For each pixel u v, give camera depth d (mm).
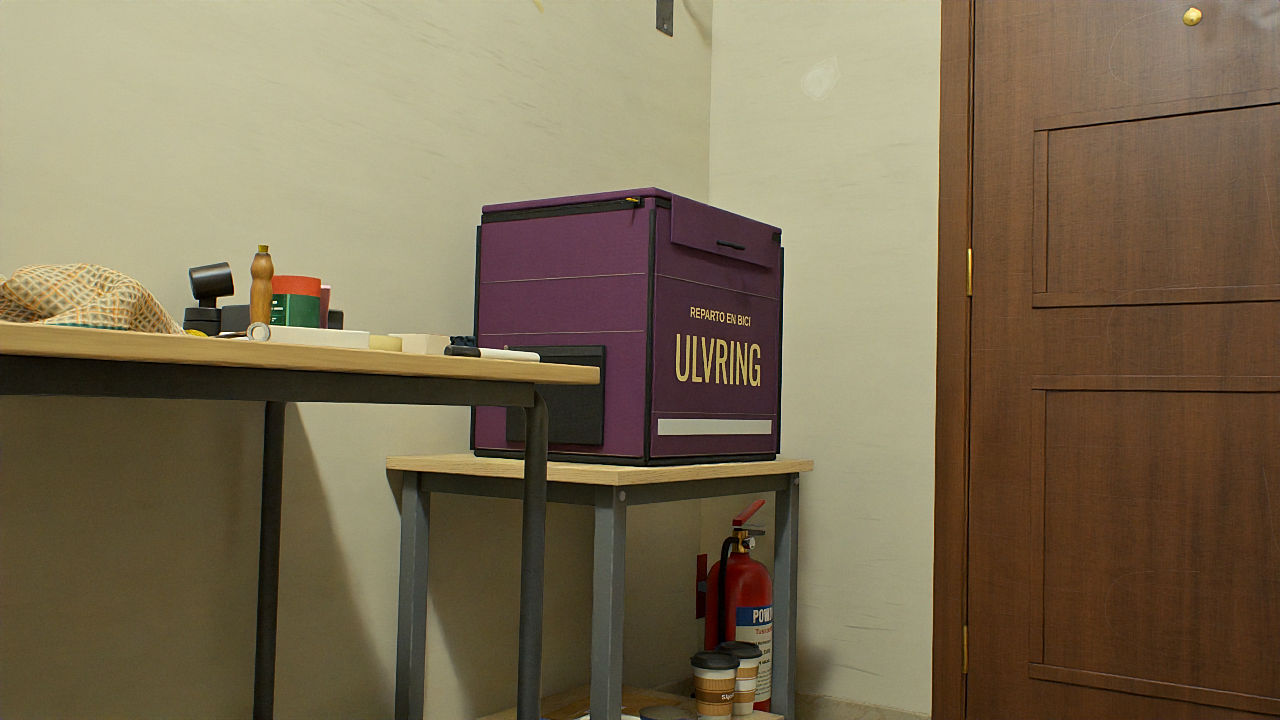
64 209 1423
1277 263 2064
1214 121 2135
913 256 2457
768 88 2683
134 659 1500
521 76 2172
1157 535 2155
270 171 1685
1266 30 2093
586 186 2345
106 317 912
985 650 2328
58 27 1418
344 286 1803
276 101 1694
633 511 2486
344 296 1803
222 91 1616
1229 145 2119
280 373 1027
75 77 1436
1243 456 2079
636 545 2496
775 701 2102
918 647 2407
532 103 2199
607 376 1755
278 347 975
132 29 1501
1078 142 2274
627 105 2472
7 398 1364
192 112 1576
